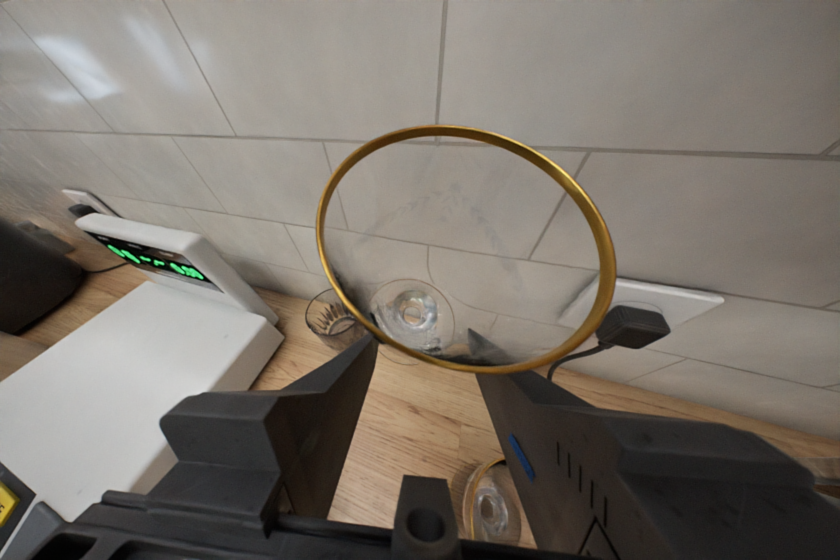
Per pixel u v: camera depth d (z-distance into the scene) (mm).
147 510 52
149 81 196
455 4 109
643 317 183
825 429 245
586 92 117
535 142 140
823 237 129
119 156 292
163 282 373
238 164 234
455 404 302
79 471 217
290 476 54
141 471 215
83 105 244
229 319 332
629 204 148
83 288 514
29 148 353
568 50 109
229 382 289
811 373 199
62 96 244
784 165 114
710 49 96
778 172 116
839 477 122
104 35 178
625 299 191
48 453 229
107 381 278
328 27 131
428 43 122
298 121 179
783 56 92
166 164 273
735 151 116
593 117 123
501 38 113
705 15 91
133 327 333
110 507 53
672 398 291
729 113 107
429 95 139
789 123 104
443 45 121
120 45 180
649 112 115
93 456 224
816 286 148
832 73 91
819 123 101
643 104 114
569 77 115
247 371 313
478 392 311
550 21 104
